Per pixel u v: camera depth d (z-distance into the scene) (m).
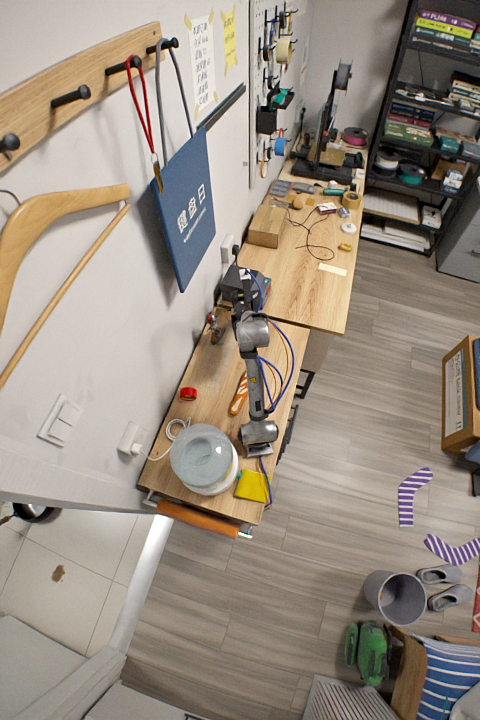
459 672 0.889
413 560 1.495
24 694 0.824
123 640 1.319
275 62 1.119
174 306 0.941
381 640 1.104
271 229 1.411
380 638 1.114
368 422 1.875
